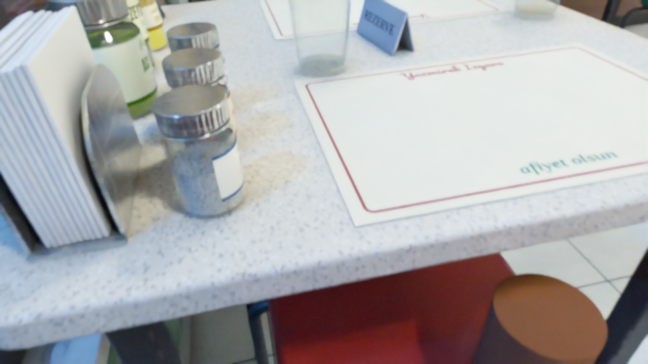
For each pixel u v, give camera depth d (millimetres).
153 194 329
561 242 1283
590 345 385
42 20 285
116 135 308
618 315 549
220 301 267
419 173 332
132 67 403
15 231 265
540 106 408
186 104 264
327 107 429
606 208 295
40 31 268
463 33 588
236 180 296
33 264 275
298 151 368
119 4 383
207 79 323
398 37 523
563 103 411
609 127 372
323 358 521
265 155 365
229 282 260
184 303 261
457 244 283
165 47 604
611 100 411
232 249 277
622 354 568
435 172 332
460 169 333
